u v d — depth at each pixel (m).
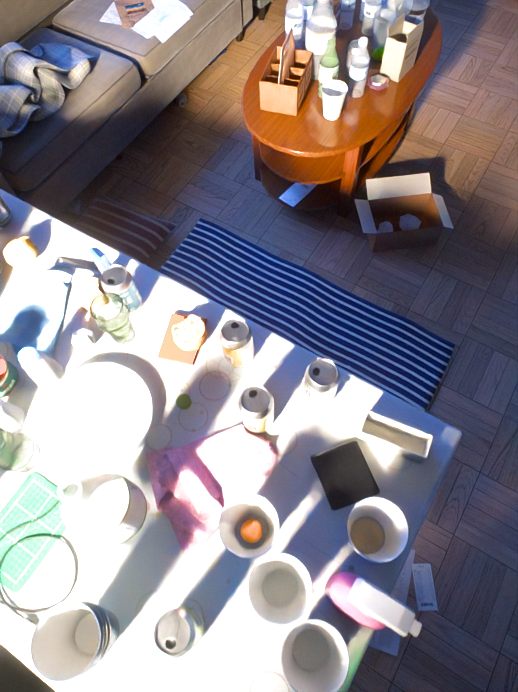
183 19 2.220
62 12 2.261
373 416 0.985
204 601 0.875
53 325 1.134
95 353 1.107
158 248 2.151
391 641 1.456
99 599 0.883
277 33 2.810
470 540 1.574
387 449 0.977
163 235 2.115
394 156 2.342
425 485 0.949
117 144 2.237
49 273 1.186
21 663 1.349
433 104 2.494
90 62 2.079
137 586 0.890
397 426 0.977
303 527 0.924
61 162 1.987
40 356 1.008
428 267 2.050
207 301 1.157
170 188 2.307
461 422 1.749
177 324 1.074
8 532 0.933
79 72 1.992
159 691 0.817
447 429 0.997
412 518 0.923
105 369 1.058
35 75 1.930
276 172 1.989
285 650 0.770
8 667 1.292
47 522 0.943
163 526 0.934
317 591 0.875
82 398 1.045
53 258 1.232
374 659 1.440
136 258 2.037
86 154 2.102
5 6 2.150
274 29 2.829
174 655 0.737
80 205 2.207
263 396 0.920
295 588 0.877
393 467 0.967
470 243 2.097
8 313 1.162
